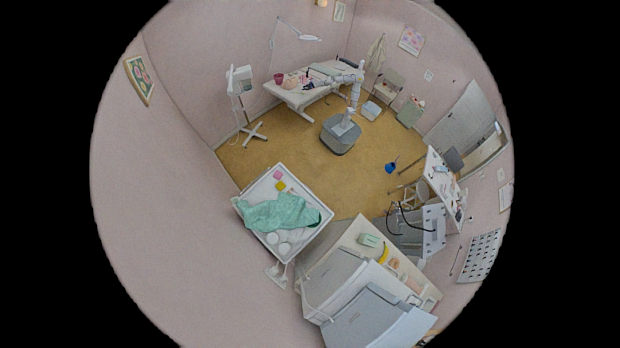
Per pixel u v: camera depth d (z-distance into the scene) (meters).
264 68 1.439
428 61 1.003
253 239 0.662
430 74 1.162
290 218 0.712
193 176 0.521
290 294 0.384
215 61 0.887
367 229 0.624
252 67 1.300
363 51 1.902
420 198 1.159
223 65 0.999
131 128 0.134
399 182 1.717
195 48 0.590
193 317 0.052
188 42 0.473
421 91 1.584
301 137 1.929
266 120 2.043
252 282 0.296
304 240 0.673
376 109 2.212
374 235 0.610
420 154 1.981
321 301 0.266
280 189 0.772
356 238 0.605
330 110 2.205
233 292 0.194
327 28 1.382
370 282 0.267
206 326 0.053
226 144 1.838
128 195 0.086
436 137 1.783
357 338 0.093
